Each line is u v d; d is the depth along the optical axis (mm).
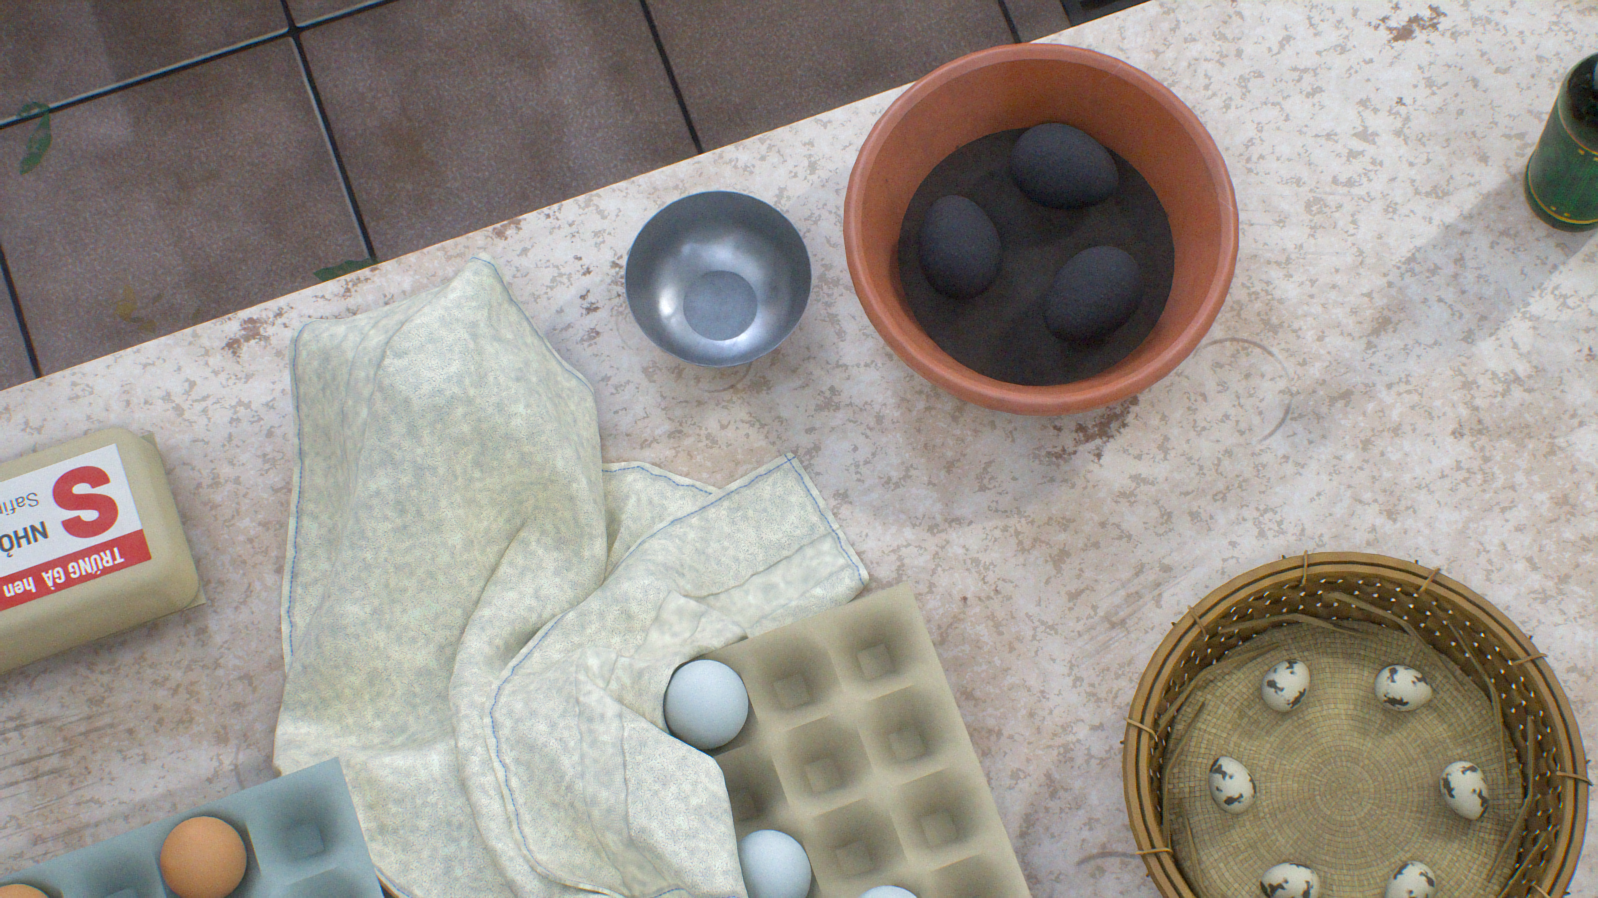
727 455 1937
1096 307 1898
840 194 1992
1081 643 1898
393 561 1845
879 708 1794
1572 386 1948
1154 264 1953
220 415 1947
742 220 1954
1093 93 1958
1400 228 1982
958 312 1944
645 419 1945
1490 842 1826
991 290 1948
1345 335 1960
